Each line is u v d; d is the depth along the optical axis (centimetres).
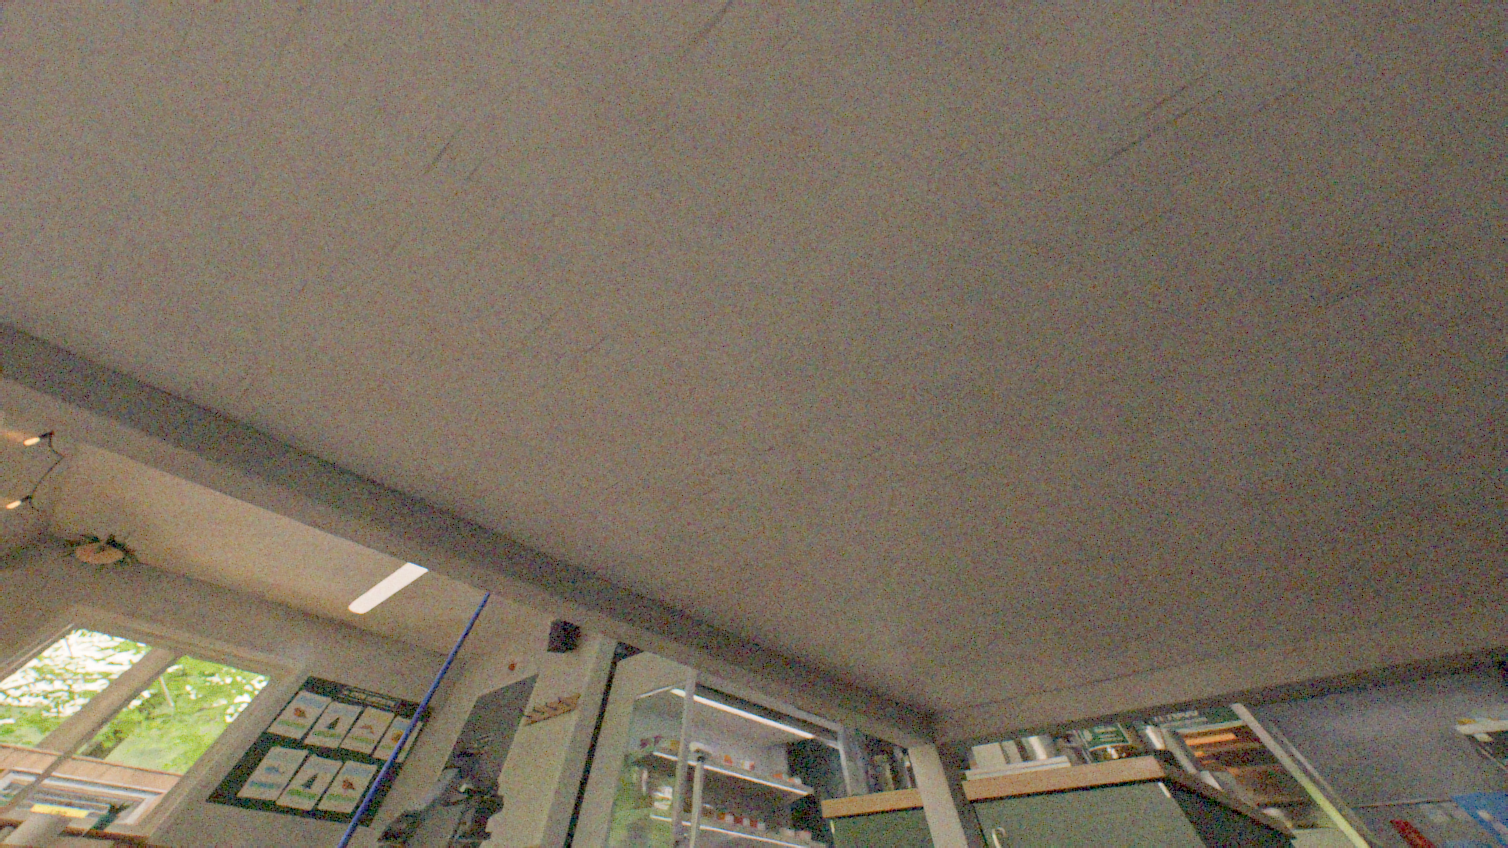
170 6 21.5
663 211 26.4
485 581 45.0
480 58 22.3
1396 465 36.6
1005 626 55.0
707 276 28.8
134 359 34.5
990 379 32.9
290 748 325.8
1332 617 51.1
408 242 28.1
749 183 25.3
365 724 358.7
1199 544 43.8
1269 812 233.5
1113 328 30.0
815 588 51.2
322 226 27.7
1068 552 45.4
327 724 345.6
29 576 305.6
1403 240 26.0
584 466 40.1
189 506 297.5
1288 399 33.0
